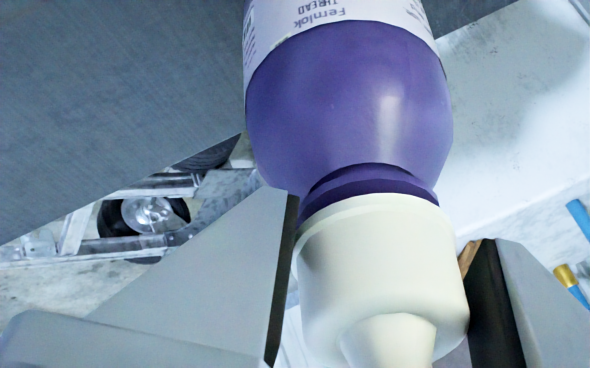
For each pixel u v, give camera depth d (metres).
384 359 0.090
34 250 1.642
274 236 0.090
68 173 0.232
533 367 0.081
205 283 0.078
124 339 0.064
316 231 0.101
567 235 1.343
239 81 0.224
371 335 0.092
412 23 0.123
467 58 1.287
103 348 0.062
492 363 0.089
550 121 1.188
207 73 0.215
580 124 1.171
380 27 0.117
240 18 0.201
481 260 0.101
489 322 0.093
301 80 0.112
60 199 0.243
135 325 0.070
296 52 0.116
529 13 1.292
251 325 0.073
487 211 1.150
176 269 0.079
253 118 0.121
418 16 0.127
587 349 0.083
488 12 0.239
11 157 0.216
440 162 0.117
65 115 0.209
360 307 0.090
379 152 0.108
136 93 0.212
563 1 1.283
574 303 0.092
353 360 0.094
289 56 0.116
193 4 0.190
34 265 1.656
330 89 0.110
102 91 0.206
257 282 0.080
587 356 0.082
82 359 0.061
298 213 0.108
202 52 0.207
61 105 0.205
